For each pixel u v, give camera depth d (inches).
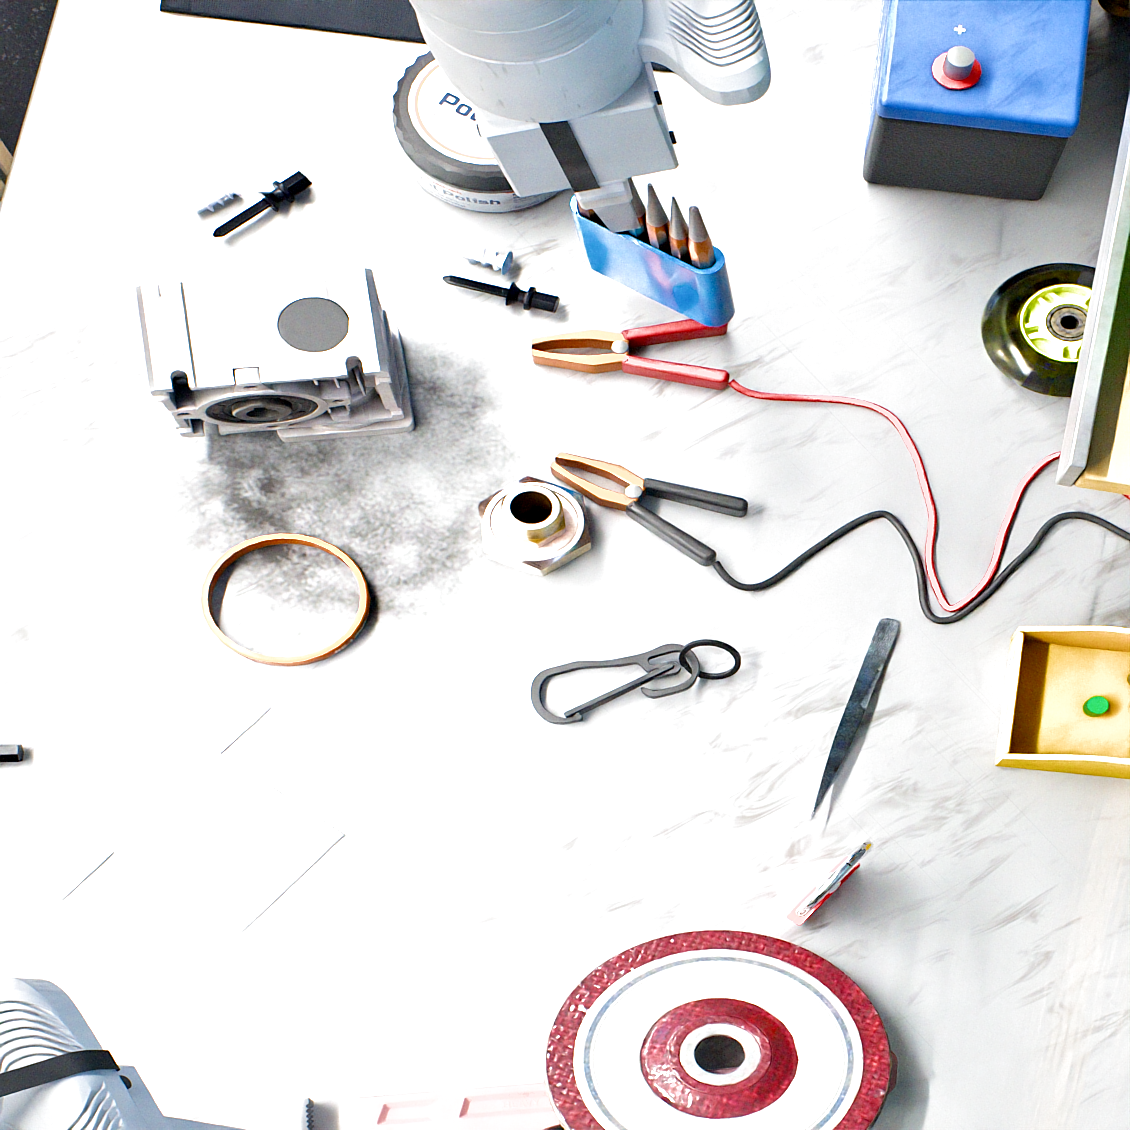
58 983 43.07
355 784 44.29
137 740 43.90
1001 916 45.24
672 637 45.44
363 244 46.04
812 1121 42.50
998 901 45.28
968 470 46.68
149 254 45.53
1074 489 46.86
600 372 46.02
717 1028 43.02
